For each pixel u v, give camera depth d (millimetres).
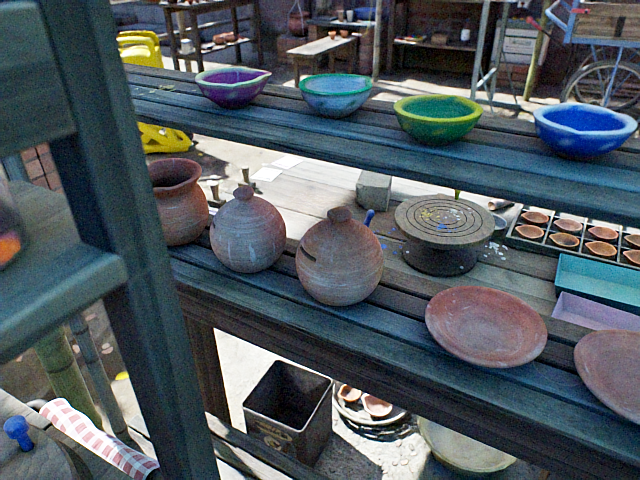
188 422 362
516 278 953
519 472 1429
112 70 230
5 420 614
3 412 678
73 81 214
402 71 5452
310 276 535
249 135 444
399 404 830
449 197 1042
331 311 567
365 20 5271
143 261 280
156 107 516
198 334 1141
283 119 476
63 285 240
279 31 6220
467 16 5046
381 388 833
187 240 672
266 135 441
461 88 4845
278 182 1330
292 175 1367
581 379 475
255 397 1432
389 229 1115
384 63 5632
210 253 670
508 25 4645
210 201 1211
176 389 339
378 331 543
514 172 368
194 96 547
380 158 393
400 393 814
